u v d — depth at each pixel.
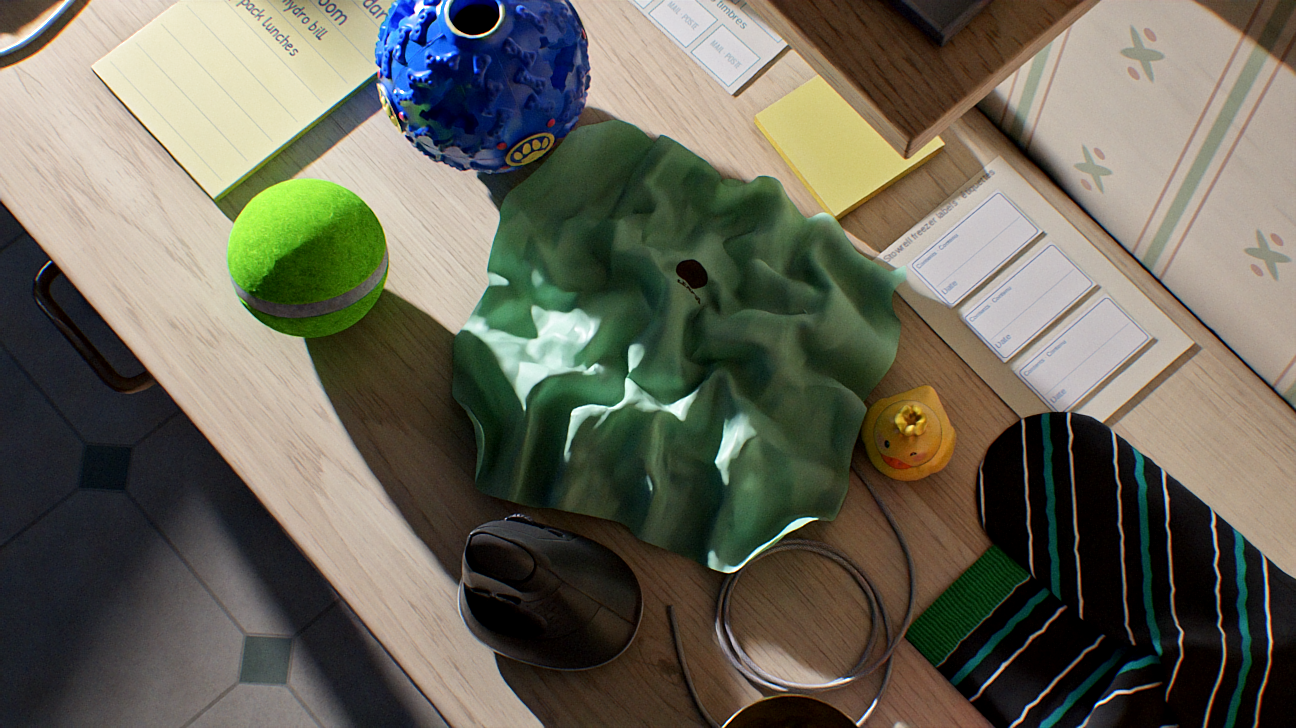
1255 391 1.210
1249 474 1.194
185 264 1.241
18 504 1.967
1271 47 0.997
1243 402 1.207
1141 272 1.234
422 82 1.170
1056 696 1.151
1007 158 1.259
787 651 1.163
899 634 1.160
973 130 1.265
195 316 1.231
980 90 0.913
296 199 1.166
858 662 1.158
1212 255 1.169
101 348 2.016
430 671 1.161
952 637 1.162
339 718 1.898
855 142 1.253
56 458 1.981
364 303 1.182
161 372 1.220
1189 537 1.179
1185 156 1.122
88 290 1.237
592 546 1.153
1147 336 1.219
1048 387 1.209
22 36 1.291
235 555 1.949
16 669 1.917
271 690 1.907
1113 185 1.205
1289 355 1.175
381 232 1.189
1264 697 1.147
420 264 1.240
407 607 1.173
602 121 1.270
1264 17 0.986
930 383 1.213
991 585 1.171
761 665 1.160
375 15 1.287
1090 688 1.152
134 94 1.271
